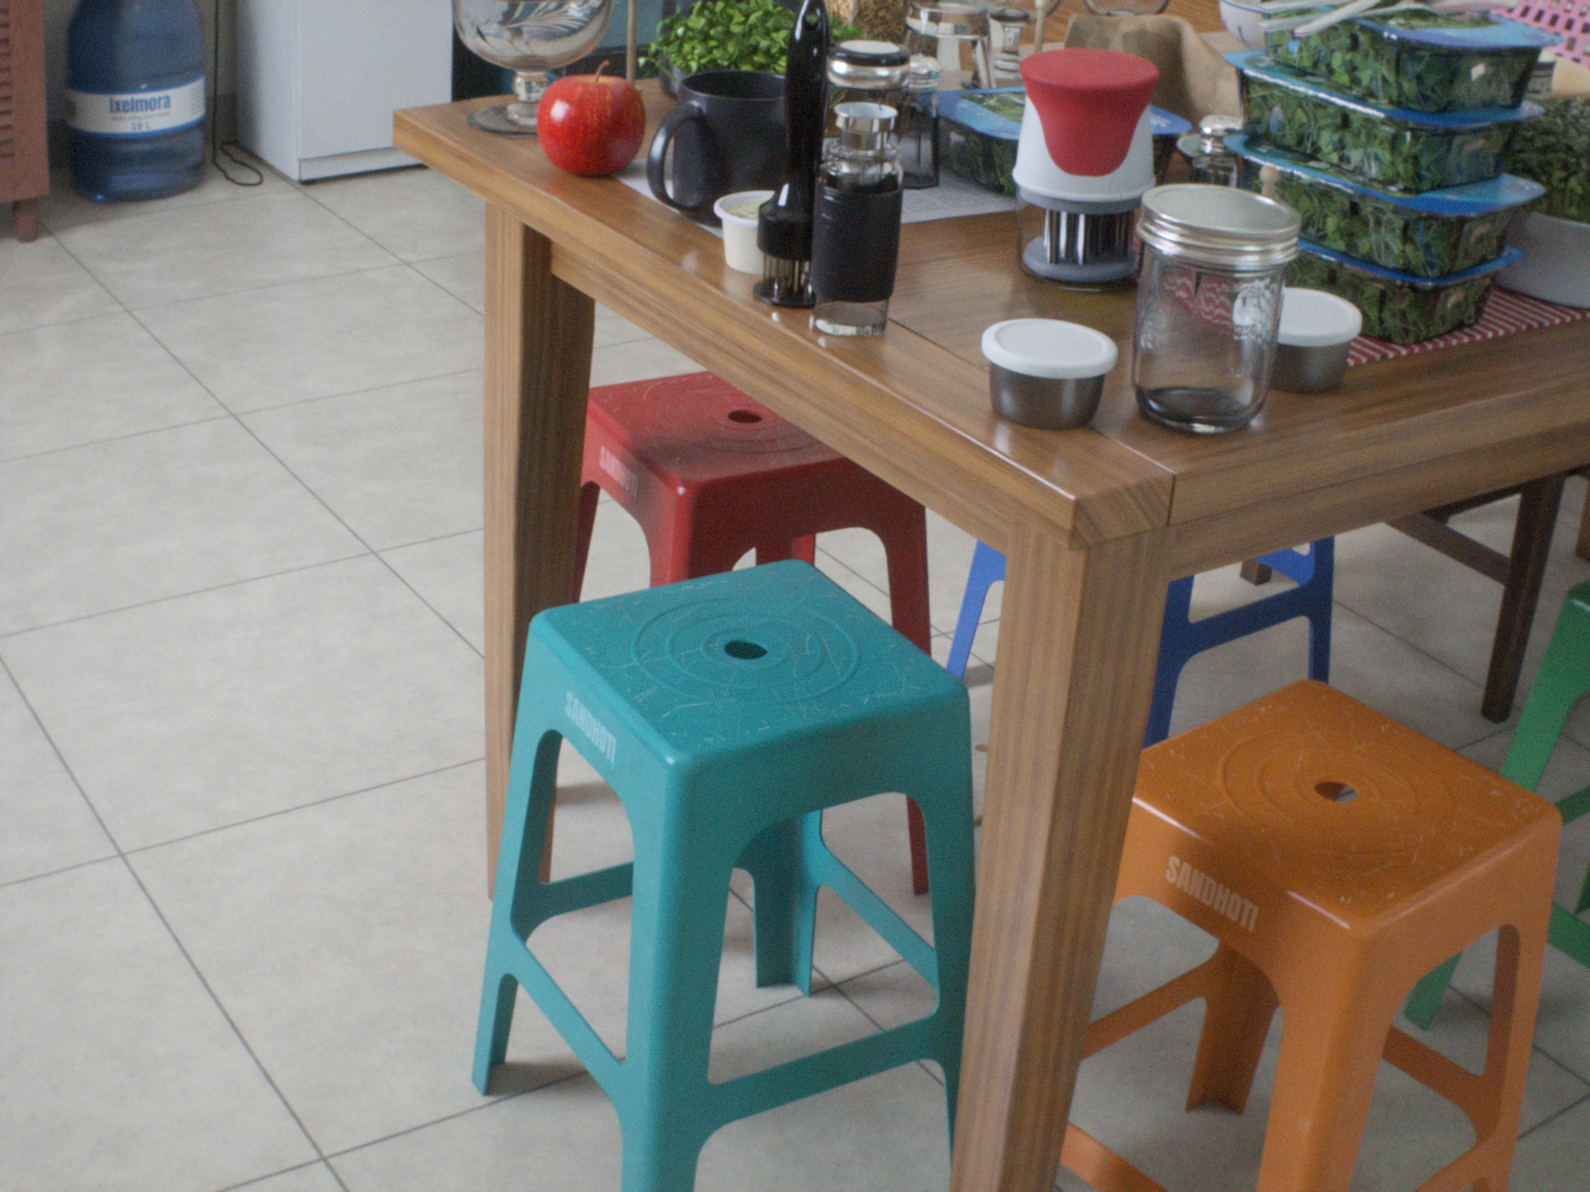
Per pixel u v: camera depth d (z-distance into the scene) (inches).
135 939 77.75
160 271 142.53
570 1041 65.11
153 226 151.10
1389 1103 73.86
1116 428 48.27
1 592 100.88
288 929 79.17
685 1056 60.87
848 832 87.62
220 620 99.88
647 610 64.93
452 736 92.19
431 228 152.93
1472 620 107.91
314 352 130.51
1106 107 53.92
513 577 74.05
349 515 110.64
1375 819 56.89
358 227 152.46
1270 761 59.26
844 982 78.77
